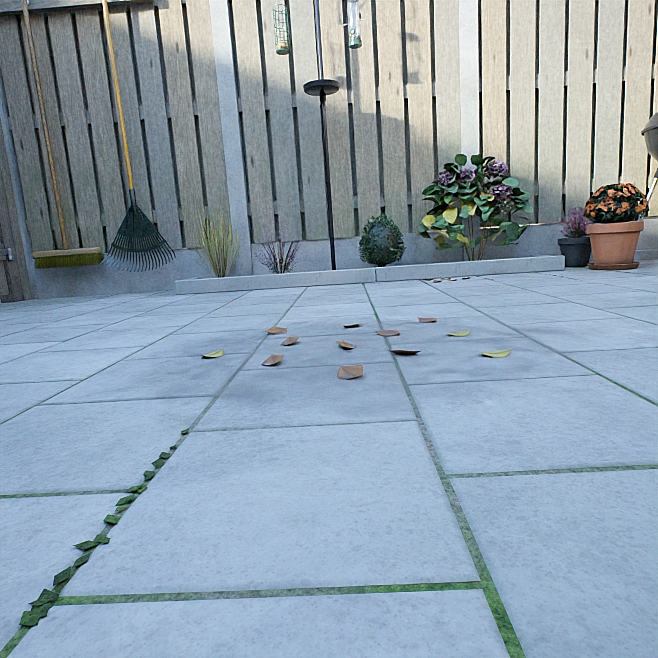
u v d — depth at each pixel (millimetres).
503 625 290
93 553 386
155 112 2858
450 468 484
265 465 519
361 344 1087
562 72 2749
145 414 711
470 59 2739
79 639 299
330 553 364
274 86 2811
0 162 2869
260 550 374
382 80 2787
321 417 650
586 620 287
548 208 2884
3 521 442
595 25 2752
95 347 1269
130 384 882
